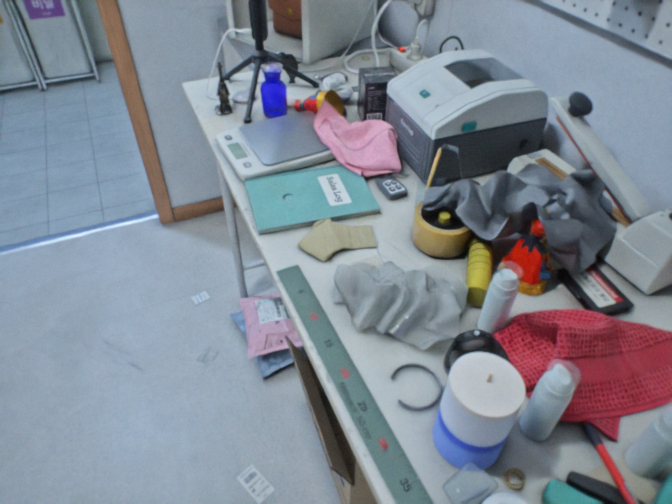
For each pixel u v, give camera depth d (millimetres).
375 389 625
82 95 2789
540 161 894
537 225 695
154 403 1424
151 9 1508
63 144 2418
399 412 602
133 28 1520
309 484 1265
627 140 858
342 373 637
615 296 721
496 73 1014
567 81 941
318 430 1028
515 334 662
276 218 846
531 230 705
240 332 1609
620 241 750
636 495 535
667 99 776
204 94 1200
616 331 648
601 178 777
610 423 590
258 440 1347
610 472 533
